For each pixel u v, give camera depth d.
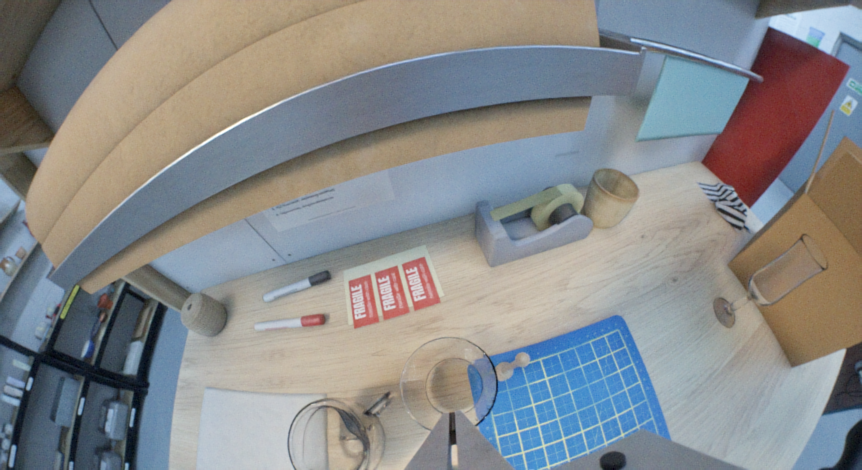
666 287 0.255
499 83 0.092
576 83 0.093
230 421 0.253
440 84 0.090
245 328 0.353
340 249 0.423
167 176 0.086
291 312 0.359
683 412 0.154
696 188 0.347
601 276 0.297
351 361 0.296
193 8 0.054
